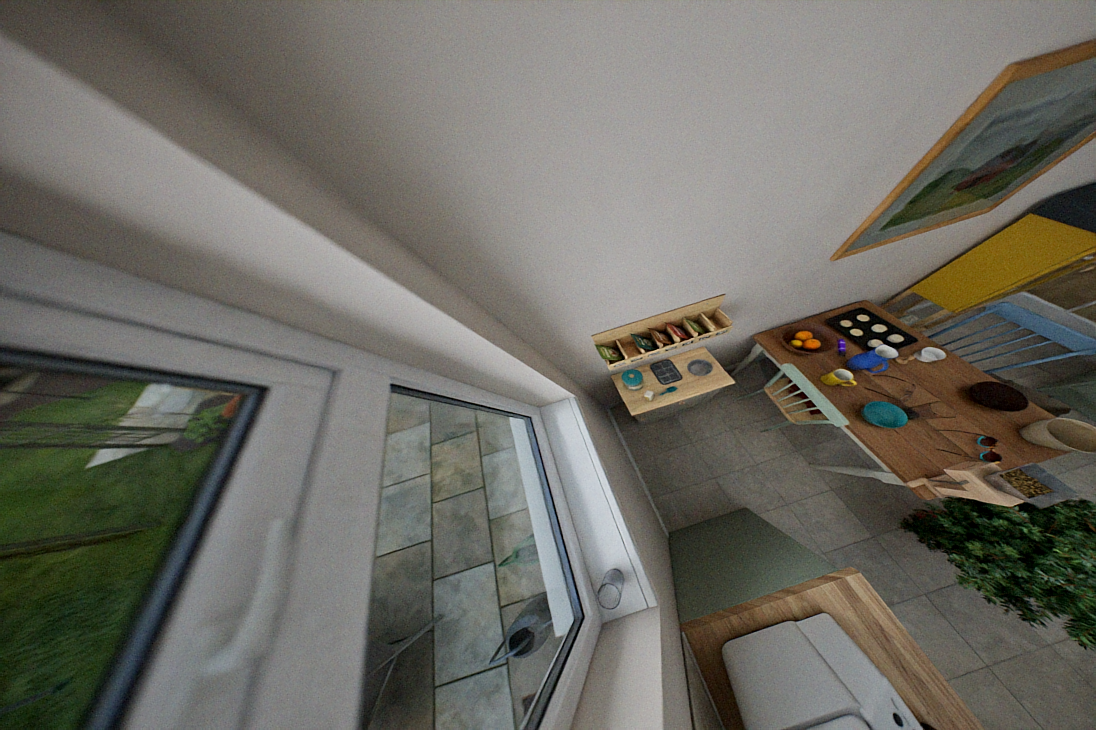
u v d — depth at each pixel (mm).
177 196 200
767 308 1101
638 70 294
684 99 332
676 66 301
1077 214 867
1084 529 950
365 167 301
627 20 258
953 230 938
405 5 215
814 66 341
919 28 337
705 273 715
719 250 640
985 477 738
